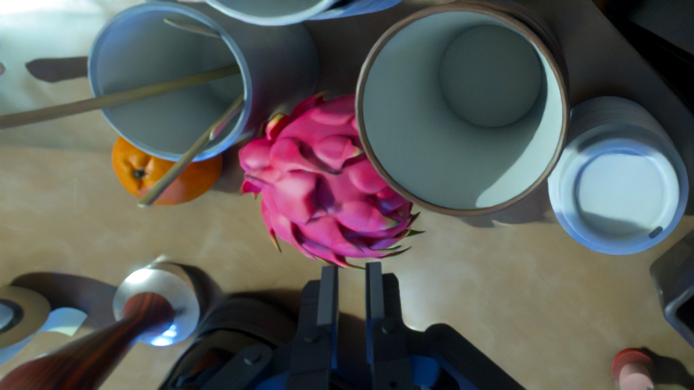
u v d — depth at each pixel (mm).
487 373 202
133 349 440
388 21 378
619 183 315
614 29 372
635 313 414
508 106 298
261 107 312
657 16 591
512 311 418
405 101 253
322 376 188
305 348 204
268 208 311
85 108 289
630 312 414
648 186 315
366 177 296
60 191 416
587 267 408
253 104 301
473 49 292
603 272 408
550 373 428
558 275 410
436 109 284
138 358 442
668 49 534
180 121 339
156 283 411
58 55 394
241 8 209
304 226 299
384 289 243
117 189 414
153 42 330
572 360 424
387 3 283
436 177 240
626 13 798
